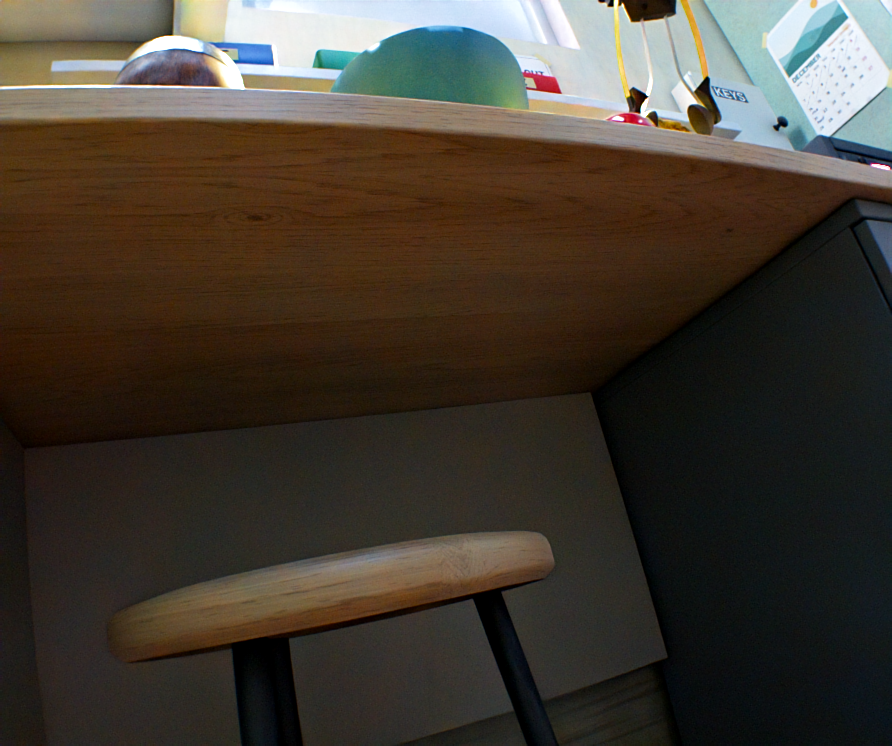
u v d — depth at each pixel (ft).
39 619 2.121
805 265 2.195
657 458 2.999
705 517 2.731
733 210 1.924
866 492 2.021
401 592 1.091
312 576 1.065
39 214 1.223
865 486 2.024
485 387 2.946
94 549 2.296
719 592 2.667
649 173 1.642
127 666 2.174
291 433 2.770
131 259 1.455
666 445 2.938
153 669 2.204
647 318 2.614
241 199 1.369
